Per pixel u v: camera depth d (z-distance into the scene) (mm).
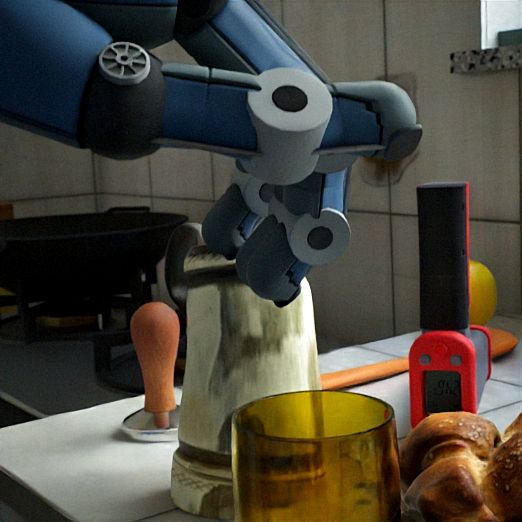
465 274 650
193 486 556
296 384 550
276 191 417
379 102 330
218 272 557
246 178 440
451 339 636
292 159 327
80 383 1016
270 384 544
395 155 341
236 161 445
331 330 1310
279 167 330
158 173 1643
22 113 320
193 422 558
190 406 562
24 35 311
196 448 557
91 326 1283
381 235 1204
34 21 312
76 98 313
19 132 1728
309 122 318
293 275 388
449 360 638
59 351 1166
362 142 334
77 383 1016
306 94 325
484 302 939
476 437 495
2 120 329
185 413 566
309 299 568
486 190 1057
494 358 867
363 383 808
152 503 577
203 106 322
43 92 314
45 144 1757
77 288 1215
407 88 1136
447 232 639
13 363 1119
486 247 1067
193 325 565
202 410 554
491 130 1041
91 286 1219
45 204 1767
